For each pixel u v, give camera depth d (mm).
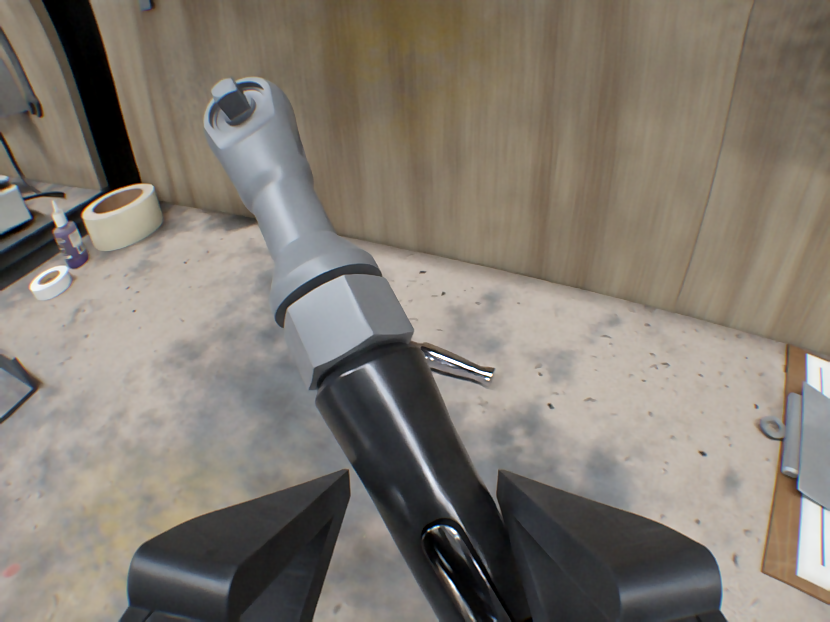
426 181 423
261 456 281
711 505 235
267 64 417
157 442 287
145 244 524
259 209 157
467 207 421
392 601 208
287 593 96
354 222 493
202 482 264
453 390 322
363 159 439
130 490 255
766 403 291
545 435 288
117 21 462
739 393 302
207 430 297
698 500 239
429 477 121
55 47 554
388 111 396
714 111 276
